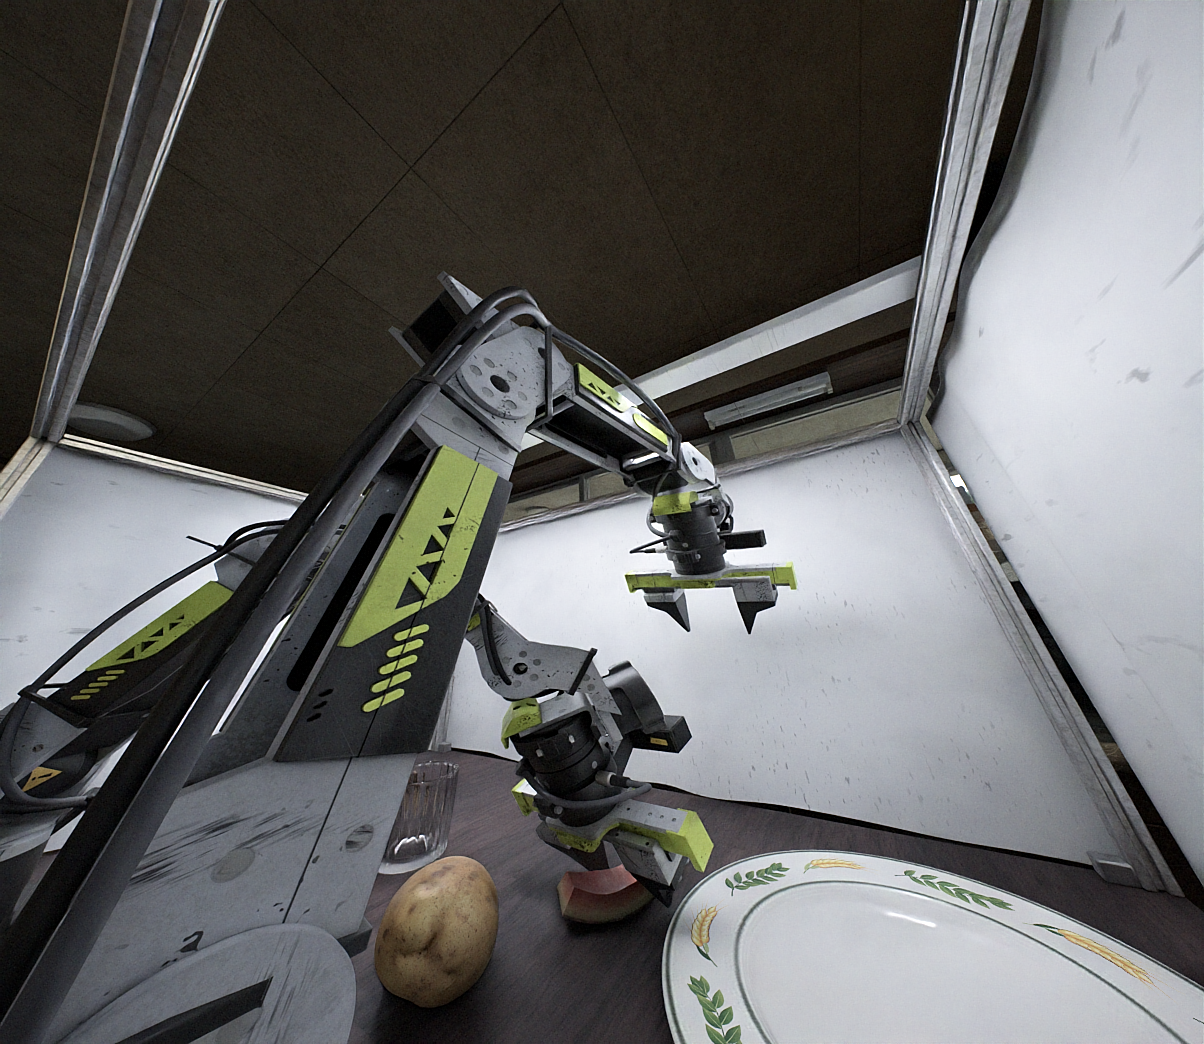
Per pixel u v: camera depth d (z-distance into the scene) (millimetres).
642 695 300
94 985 63
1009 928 230
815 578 518
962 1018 193
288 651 136
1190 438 178
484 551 149
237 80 787
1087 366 218
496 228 1084
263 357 1530
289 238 1092
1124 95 158
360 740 98
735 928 237
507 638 309
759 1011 189
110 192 222
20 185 949
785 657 509
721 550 393
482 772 612
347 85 800
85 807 279
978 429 370
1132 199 172
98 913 58
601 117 862
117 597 498
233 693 75
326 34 732
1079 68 171
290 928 79
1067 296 220
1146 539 225
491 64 777
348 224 1061
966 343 346
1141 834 301
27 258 1122
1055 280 225
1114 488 234
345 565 159
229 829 79
